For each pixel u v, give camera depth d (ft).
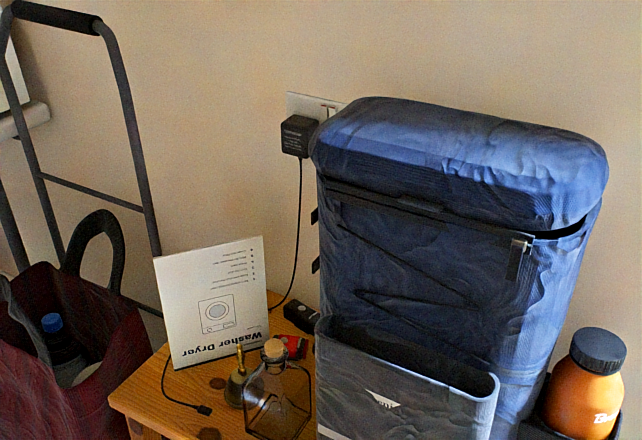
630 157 2.281
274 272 3.603
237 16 2.848
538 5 2.186
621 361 2.043
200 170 3.494
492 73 2.379
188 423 2.803
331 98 2.804
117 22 3.255
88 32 2.767
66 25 2.814
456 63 2.430
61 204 4.414
